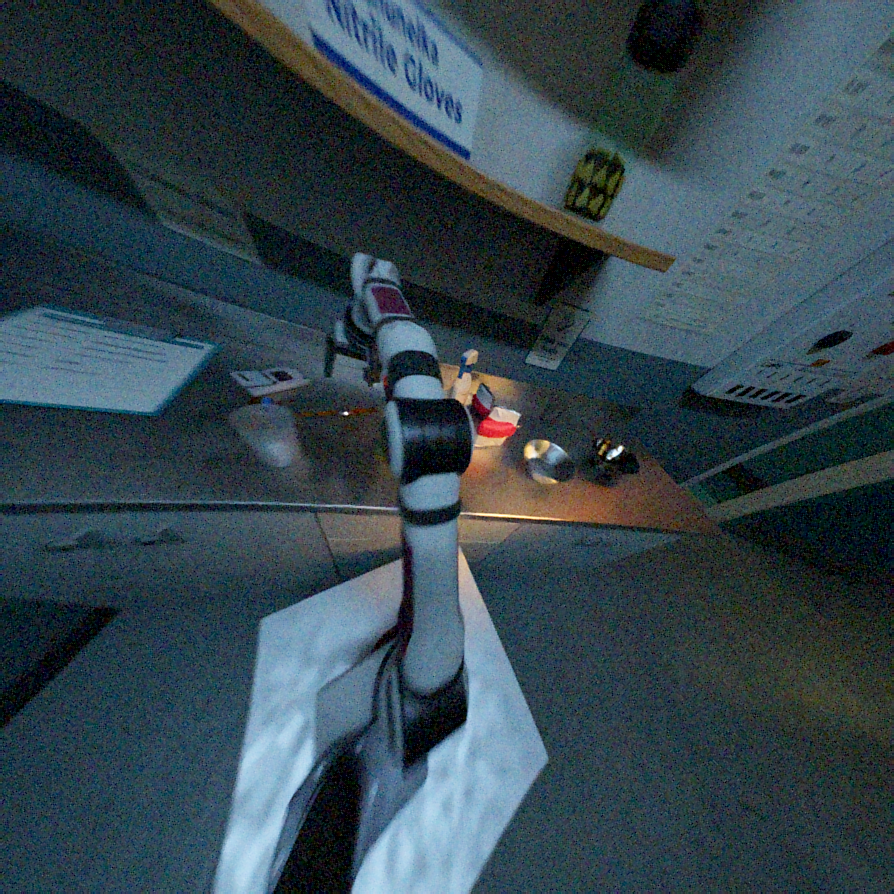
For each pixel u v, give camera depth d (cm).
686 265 72.8
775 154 62.0
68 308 65.5
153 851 79.0
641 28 41.7
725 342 92.3
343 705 33.5
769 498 209.2
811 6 52.6
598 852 97.4
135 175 57.2
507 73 49.9
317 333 75.2
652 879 99.1
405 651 22.0
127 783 82.7
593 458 85.5
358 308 35.1
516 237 63.5
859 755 146.2
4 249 65.1
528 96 51.4
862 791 137.3
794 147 61.9
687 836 107.4
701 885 102.8
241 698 92.2
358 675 35.3
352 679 34.9
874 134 63.6
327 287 68.4
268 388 65.1
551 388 97.9
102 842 78.9
